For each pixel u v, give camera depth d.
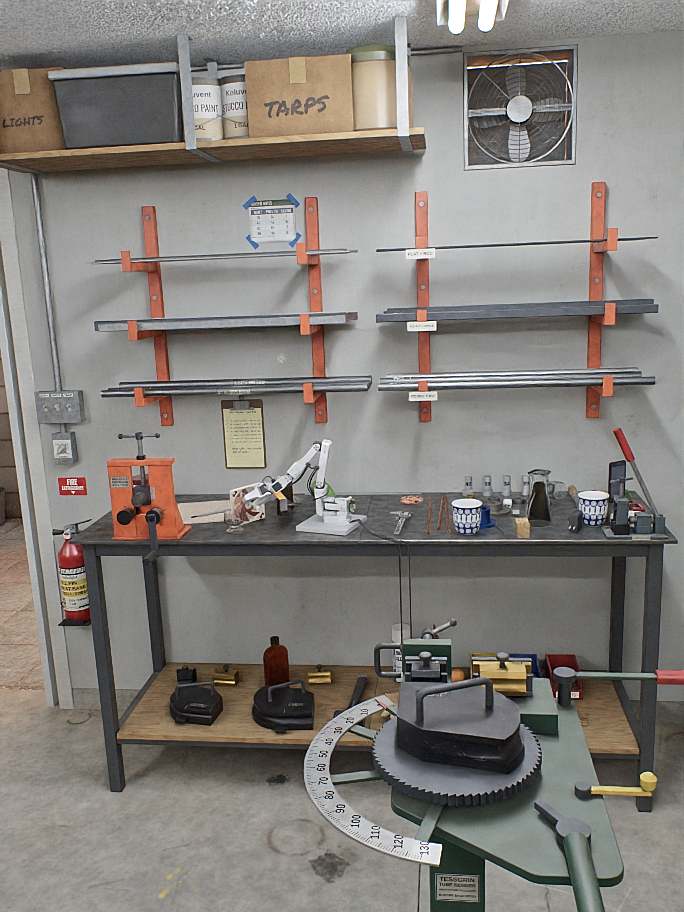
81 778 2.888
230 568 3.152
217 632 3.218
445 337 2.864
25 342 3.041
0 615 4.363
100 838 2.571
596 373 2.677
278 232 2.849
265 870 2.402
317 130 2.460
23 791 2.827
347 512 2.572
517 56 2.679
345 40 2.537
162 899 2.306
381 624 3.130
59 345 3.035
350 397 2.950
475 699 1.361
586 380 2.591
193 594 3.194
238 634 3.209
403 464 2.982
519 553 2.453
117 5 2.126
